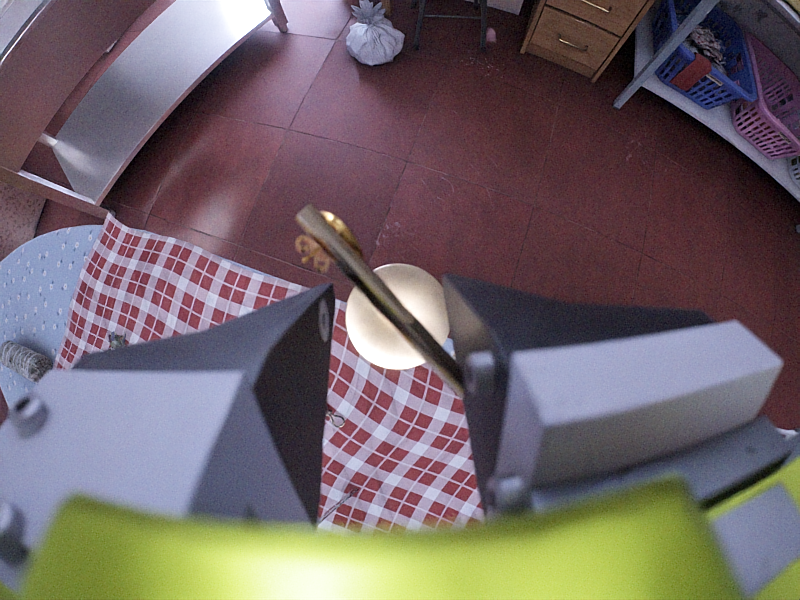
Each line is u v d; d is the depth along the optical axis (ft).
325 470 0.962
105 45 2.186
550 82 3.980
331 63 4.038
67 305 1.013
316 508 0.195
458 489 0.953
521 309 0.193
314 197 3.913
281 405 0.165
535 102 3.959
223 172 3.959
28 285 1.024
